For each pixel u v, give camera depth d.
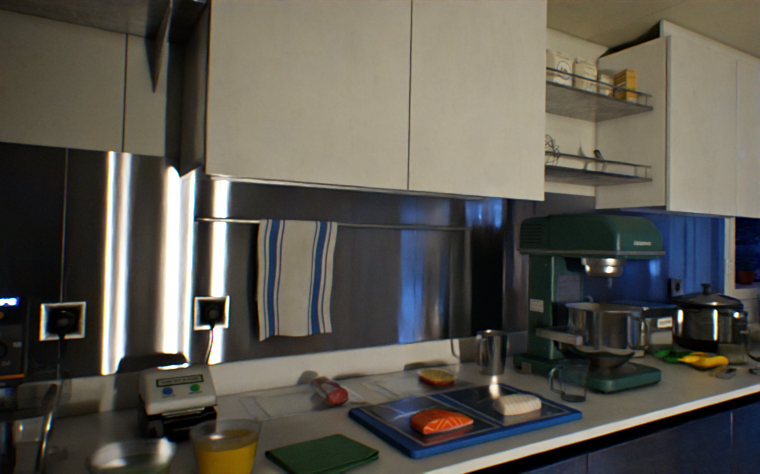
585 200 2.145
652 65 1.977
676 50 1.936
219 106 1.066
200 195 1.353
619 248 1.444
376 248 1.625
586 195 2.155
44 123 1.181
